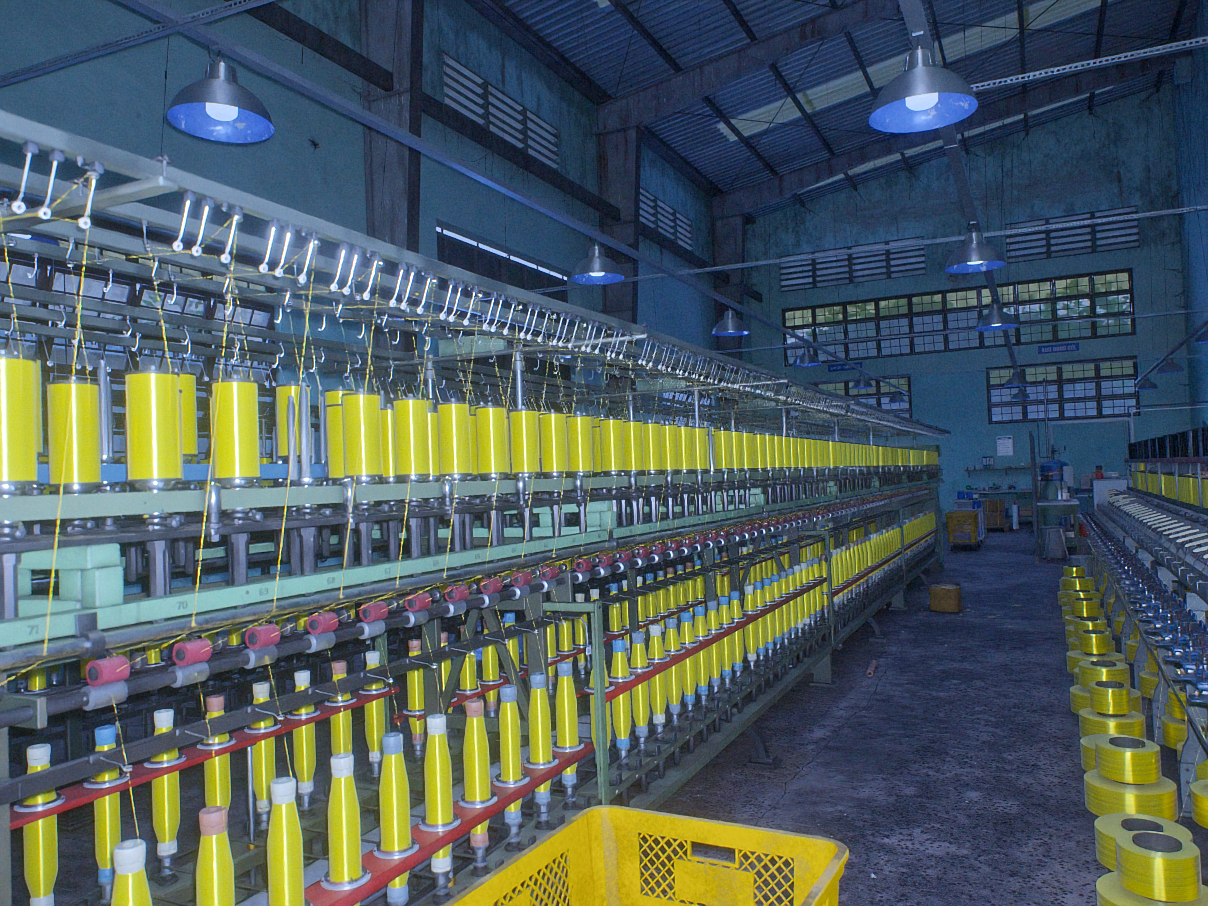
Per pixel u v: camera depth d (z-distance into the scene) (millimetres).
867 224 24107
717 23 15223
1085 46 18656
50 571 2340
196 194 1395
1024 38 17387
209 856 1645
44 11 7469
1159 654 4640
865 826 3716
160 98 8433
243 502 1638
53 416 1554
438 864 2254
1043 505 14292
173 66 8579
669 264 20048
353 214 10762
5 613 1266
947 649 7242
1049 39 18008
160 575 1487
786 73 17464
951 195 23216
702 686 4008
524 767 2702
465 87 13076
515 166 14221
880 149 21144
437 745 2261
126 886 1495
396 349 10892
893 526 9124
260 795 2736
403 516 2009
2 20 7157
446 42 12676
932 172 23418
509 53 14222
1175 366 15649
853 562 7204
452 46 12805
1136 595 3929
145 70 8303
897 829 3672
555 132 15590
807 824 3761
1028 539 17372
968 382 23008
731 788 4230
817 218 24675
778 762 4517
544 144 15263
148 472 1463
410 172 10732
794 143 20816
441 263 1943
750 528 4866
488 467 2384
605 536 2893
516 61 14407
